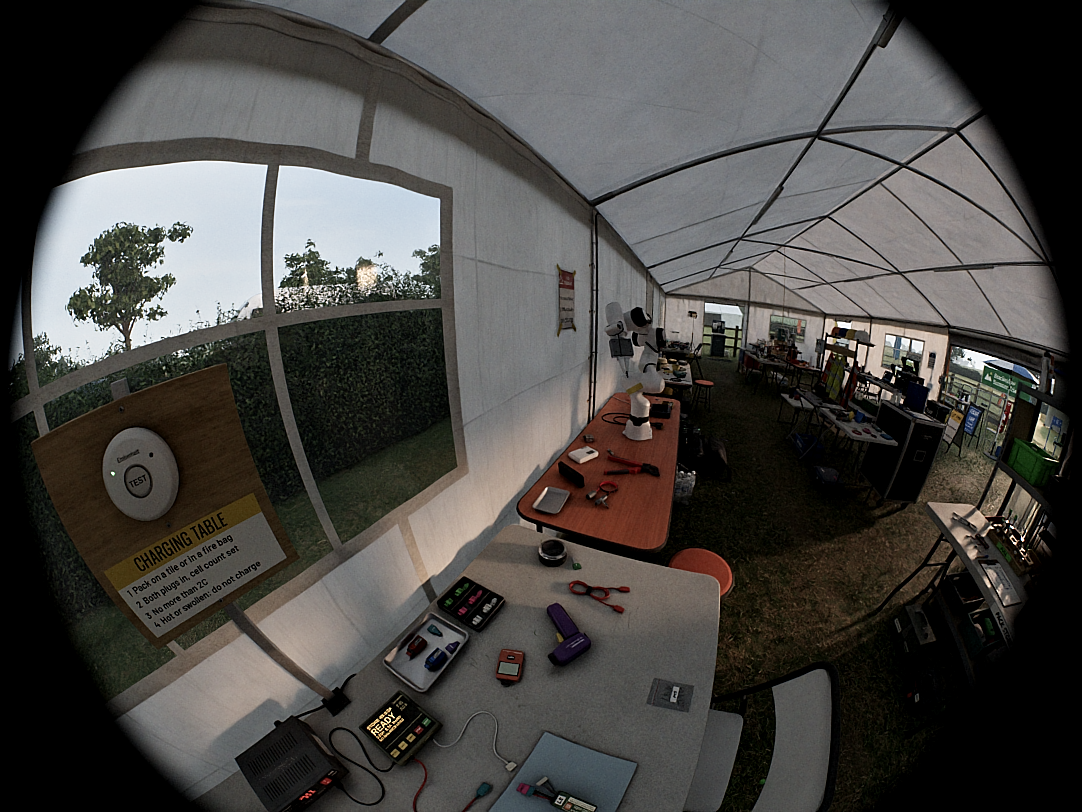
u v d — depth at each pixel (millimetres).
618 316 1300
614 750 292
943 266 1007
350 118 316
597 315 1764
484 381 893
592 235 1595
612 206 1725
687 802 200
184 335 198
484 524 989
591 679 462
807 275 5064
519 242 934
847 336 2416
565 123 802
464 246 705
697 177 1427
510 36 357
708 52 398
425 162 517
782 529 1638
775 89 505
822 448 2399
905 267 1777
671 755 256
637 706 382
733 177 1435
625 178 1361
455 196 625
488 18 283
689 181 1478
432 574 753
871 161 826
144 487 109
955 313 1237
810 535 1494
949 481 1221
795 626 903
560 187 1150
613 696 415
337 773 154
